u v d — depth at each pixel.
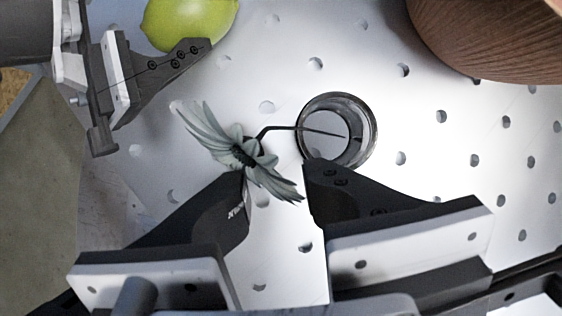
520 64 0.141
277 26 0.246
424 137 0.247
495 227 0.248
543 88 0.243
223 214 0.116
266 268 0.252
